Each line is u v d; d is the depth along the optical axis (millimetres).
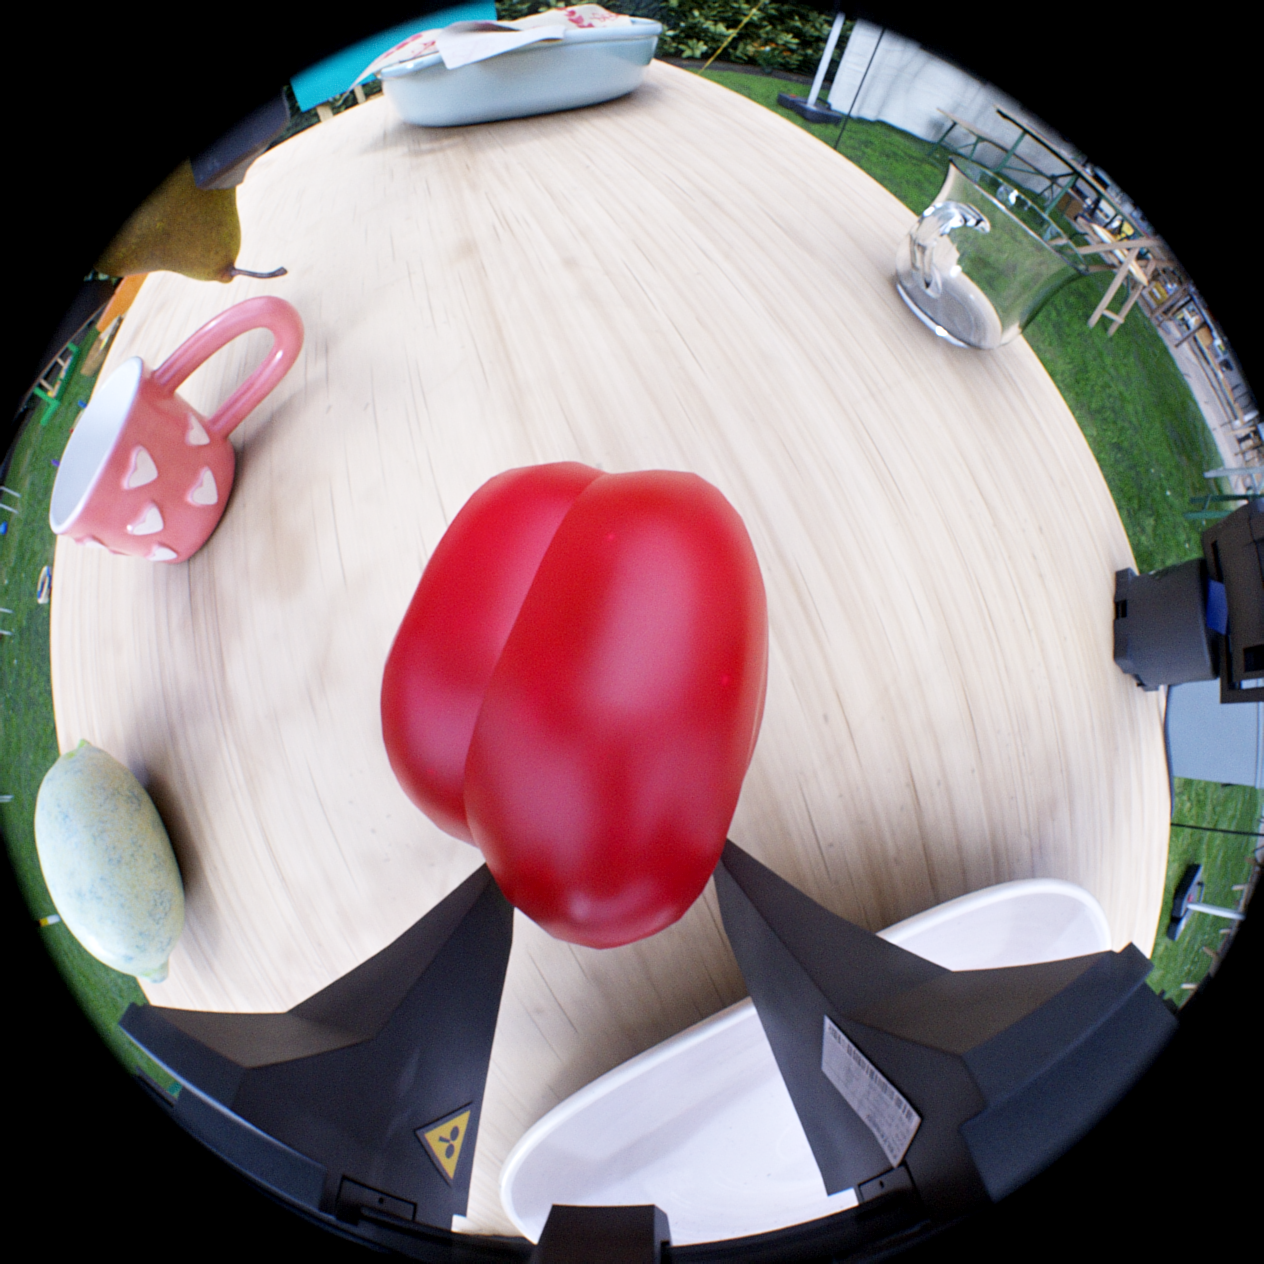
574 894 52
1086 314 1057
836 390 144
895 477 141
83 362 749
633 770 53
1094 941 88
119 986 482
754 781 127
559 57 108
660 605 59
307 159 166
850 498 139
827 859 125
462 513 71
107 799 73
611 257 148
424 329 139
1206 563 87
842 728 130
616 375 139
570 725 54
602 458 135
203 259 68
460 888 74
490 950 71
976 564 140
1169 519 903
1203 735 517
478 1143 102
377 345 137
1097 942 88
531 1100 108
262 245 147
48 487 669
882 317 153
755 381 142
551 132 166
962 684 134
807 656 132
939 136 1046
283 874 113
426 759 61
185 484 98
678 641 58
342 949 112
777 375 143
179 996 96
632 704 55
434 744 60
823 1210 85
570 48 100
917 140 1229
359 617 126
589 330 141
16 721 543
